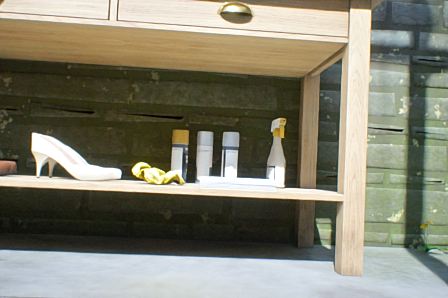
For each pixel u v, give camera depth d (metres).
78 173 1.453
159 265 1.359
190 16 1.345
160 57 1.671
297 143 1.949
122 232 1.878
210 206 1.909
